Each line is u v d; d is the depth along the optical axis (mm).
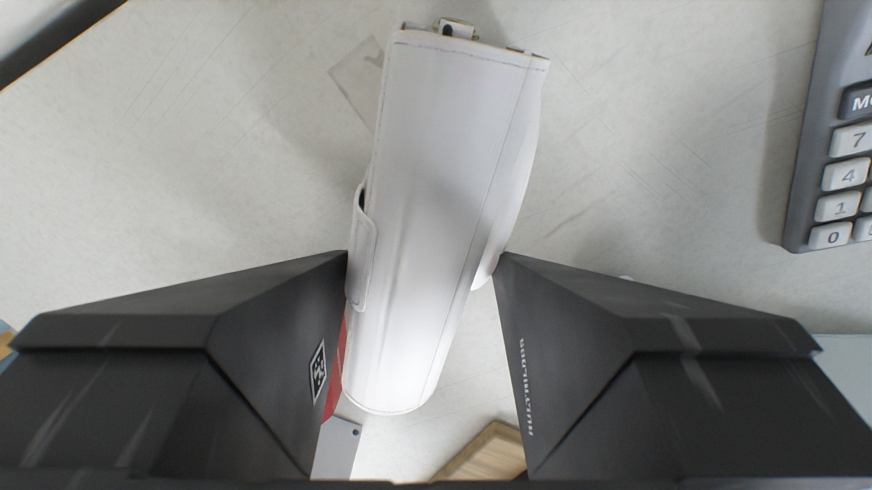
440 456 381
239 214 248
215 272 277
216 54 197
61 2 202
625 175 212
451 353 300
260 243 259
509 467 350
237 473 56
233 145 223
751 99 186
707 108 190
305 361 87
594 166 211
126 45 198
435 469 395
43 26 216
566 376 69
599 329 56
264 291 64
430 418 349
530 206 227
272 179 232
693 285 247
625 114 195
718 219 221
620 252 238
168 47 197
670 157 204
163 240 265
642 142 201
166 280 285
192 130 220
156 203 249
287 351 75
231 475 54
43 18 208
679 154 203
